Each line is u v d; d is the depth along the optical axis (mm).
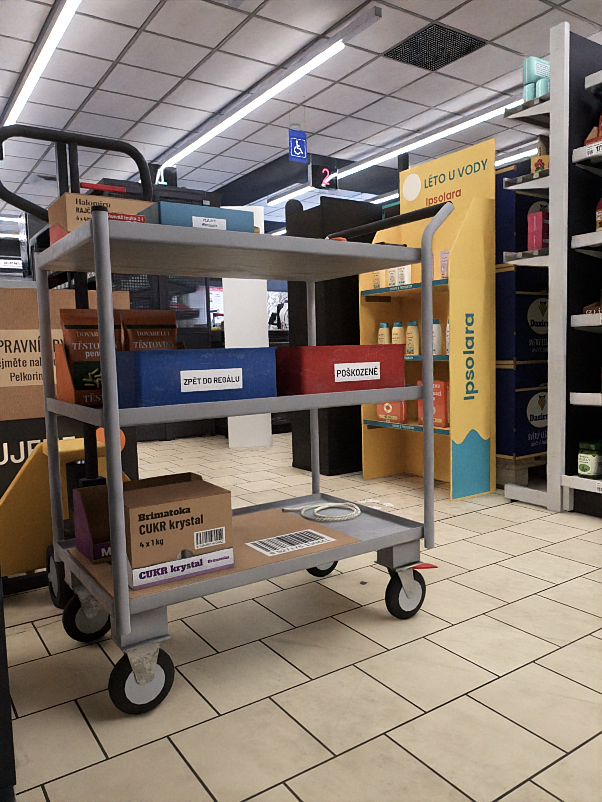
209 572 1256
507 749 1037
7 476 2220
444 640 1425
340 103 6061
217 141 7063
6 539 1708
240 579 1227
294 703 1189
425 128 6827
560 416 2425
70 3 3918
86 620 1447
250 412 1218
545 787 946
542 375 2879
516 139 7282
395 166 8243
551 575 1803
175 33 4641
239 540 1467
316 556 1328
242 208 4195
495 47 5000
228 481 3217
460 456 2687
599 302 2441
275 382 1287
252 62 5144
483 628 1480
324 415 3260
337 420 3276
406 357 2841
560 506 2456
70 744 1083
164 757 1041
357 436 3358
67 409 1259
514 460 2803
